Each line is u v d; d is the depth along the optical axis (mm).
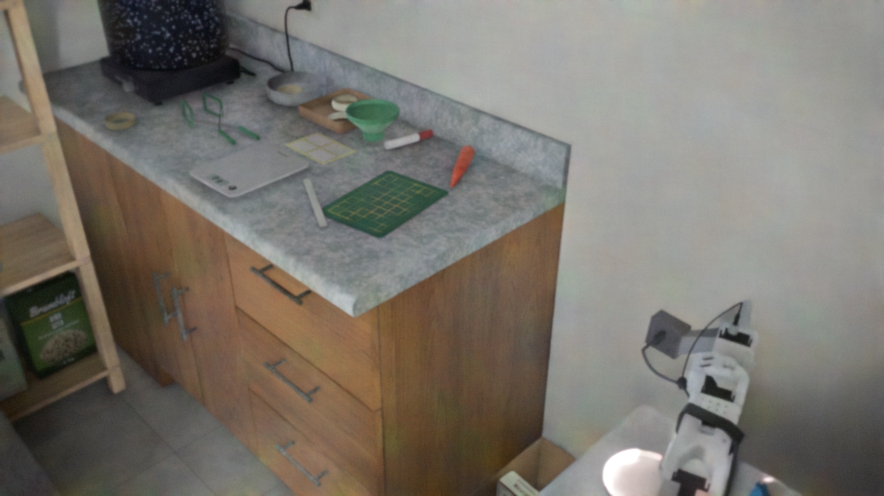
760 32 1369
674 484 797
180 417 2473
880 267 1376
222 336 2051
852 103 1306
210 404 2314
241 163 1849
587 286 1882
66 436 2406
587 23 1607
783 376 1598
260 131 2037
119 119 2088
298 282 1644
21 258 2292
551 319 2001
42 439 2395
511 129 1835
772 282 1535
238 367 2054
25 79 2004
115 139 1990
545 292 1926
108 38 2141
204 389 2301
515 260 1774
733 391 925
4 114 2186
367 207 1717
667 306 1736
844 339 1474
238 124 2071
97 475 2283
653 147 1607
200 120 2034
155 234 2109
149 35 2079
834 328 1480
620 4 1538
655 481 1181
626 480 1182
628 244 1746
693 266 1648
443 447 1870
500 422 2022
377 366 1570
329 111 2139
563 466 2122
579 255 1862
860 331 1446
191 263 2011
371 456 1708
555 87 1724
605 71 1619
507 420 2045
